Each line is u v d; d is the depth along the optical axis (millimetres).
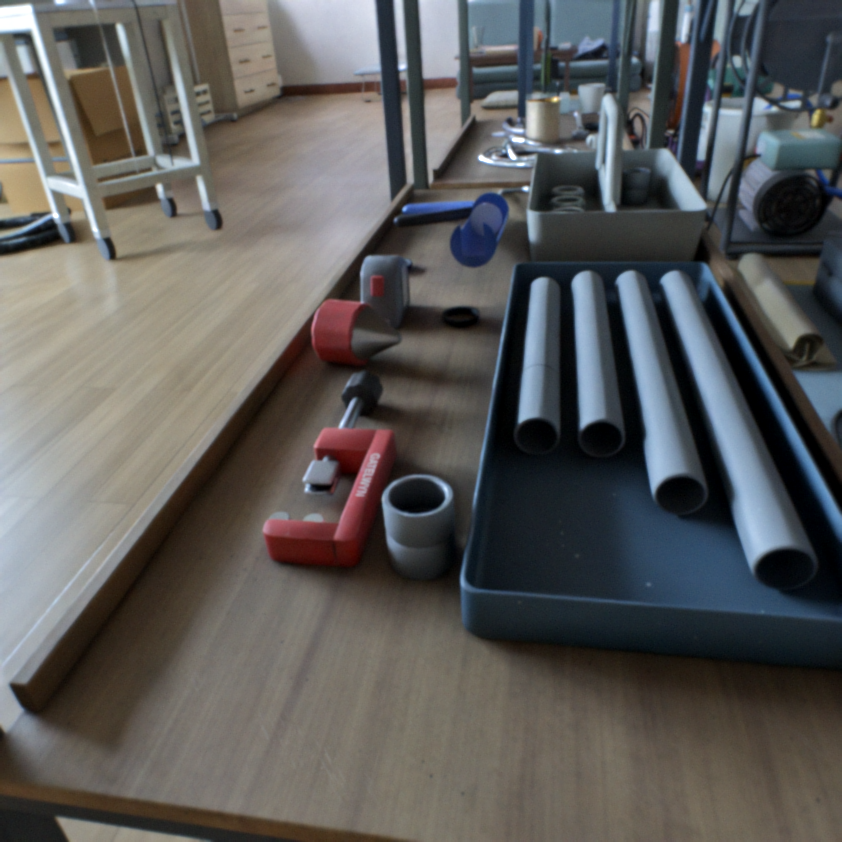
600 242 807
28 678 333
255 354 1400
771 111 1927
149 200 2667
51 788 306
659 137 1254
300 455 523
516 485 469
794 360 1219
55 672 349
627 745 306
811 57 1457
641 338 579
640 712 320
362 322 615
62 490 1031
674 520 428
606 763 300
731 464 429
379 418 562
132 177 1997
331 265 1853
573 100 2938
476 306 753
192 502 480
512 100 4166
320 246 2008
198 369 1357
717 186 2115
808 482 419
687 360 562
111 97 2530
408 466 501
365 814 287
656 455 442
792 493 441
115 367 1389
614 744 307
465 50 1926
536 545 417
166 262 1970
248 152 3453
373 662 354
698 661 342
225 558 429
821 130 1707
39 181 2552
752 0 4386
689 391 562
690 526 422
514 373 608
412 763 305
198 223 2321
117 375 1357
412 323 724
